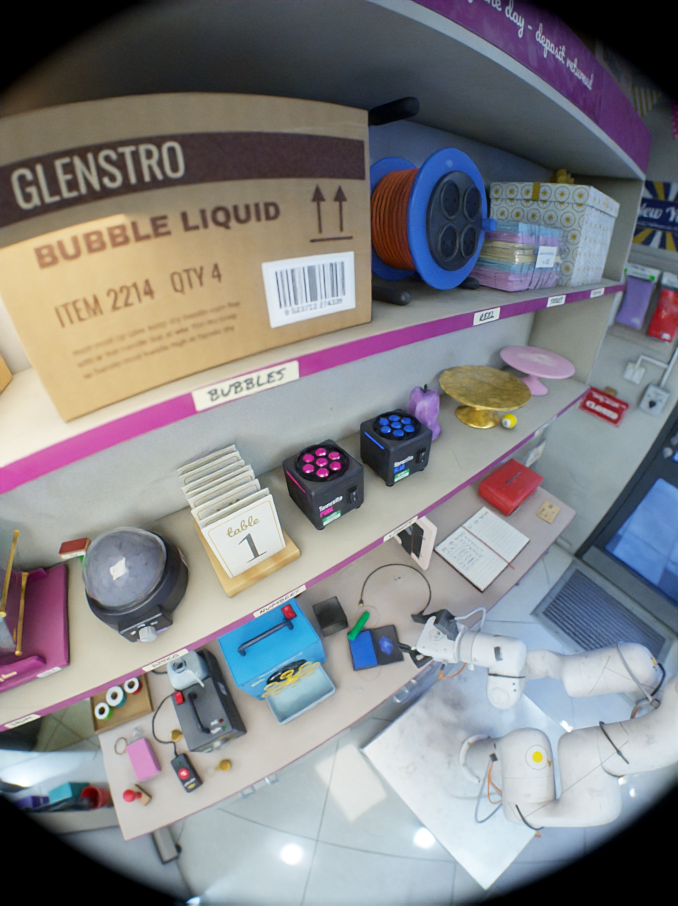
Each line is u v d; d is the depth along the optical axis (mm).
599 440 1480
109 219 151
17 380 294
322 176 211
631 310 1041
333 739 952
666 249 876
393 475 578
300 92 298
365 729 1220
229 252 206
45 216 129
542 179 657
